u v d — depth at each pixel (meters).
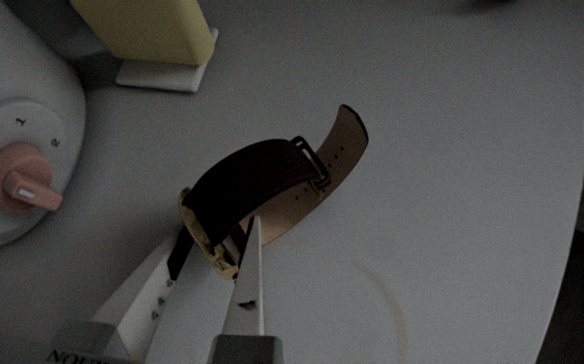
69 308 0.168
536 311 0.148
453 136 0.178
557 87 0.182
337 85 0.192
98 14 0.156
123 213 0.181
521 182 0.168
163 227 0.177
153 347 0.160
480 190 0.169
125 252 0.175
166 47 0.177
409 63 0.193
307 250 0.168
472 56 0.192
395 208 0.170
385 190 0.173
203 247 0.117
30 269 0.176
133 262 0.173
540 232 0.159
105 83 0.207
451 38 0.196
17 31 0.137
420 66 0.192
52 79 0.160
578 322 0.851
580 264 0.903
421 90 0.187
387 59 0.195
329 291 0.162
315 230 0.171
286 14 0.210
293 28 0.206
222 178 0.107
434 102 0.185
